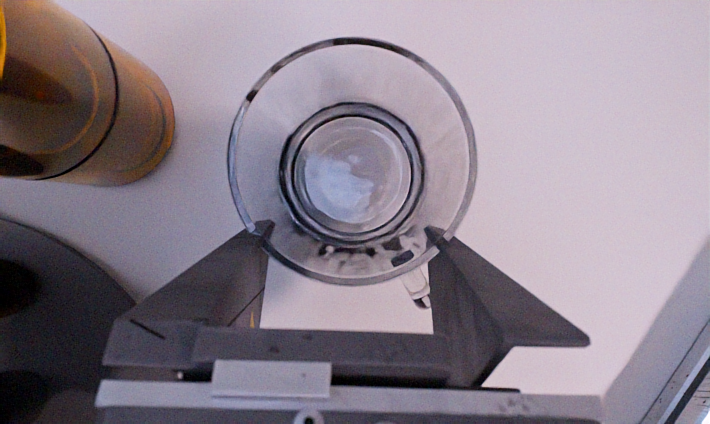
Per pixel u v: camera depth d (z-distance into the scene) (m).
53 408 0.158
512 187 0.253
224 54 0.252
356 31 0.252
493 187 0.253
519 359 0.255
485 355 0.122
